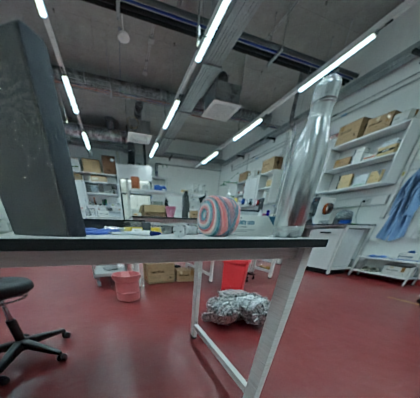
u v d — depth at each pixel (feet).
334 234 10.938
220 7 6.559
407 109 9.171
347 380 3.405
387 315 6.118
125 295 6.692
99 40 10.683
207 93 12.654
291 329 5.140
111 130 18.548
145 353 4.045
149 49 11.115
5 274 10.462
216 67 9.797
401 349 4.341
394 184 9.920
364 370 3.660
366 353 4.176
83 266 12.988
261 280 10.153
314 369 3.663
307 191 1.252
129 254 1.187
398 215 9.732
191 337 4.675
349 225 10.248
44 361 3.750
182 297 7.410
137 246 1.044
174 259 1.291
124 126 19.655
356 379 3.432
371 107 10.375
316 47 10.866
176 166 23.416
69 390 3.094
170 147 22.335
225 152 23.522
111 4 7.549
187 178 24.393
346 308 6.622
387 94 9.671
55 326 5.079
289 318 5.786
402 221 9.708
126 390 3.113
